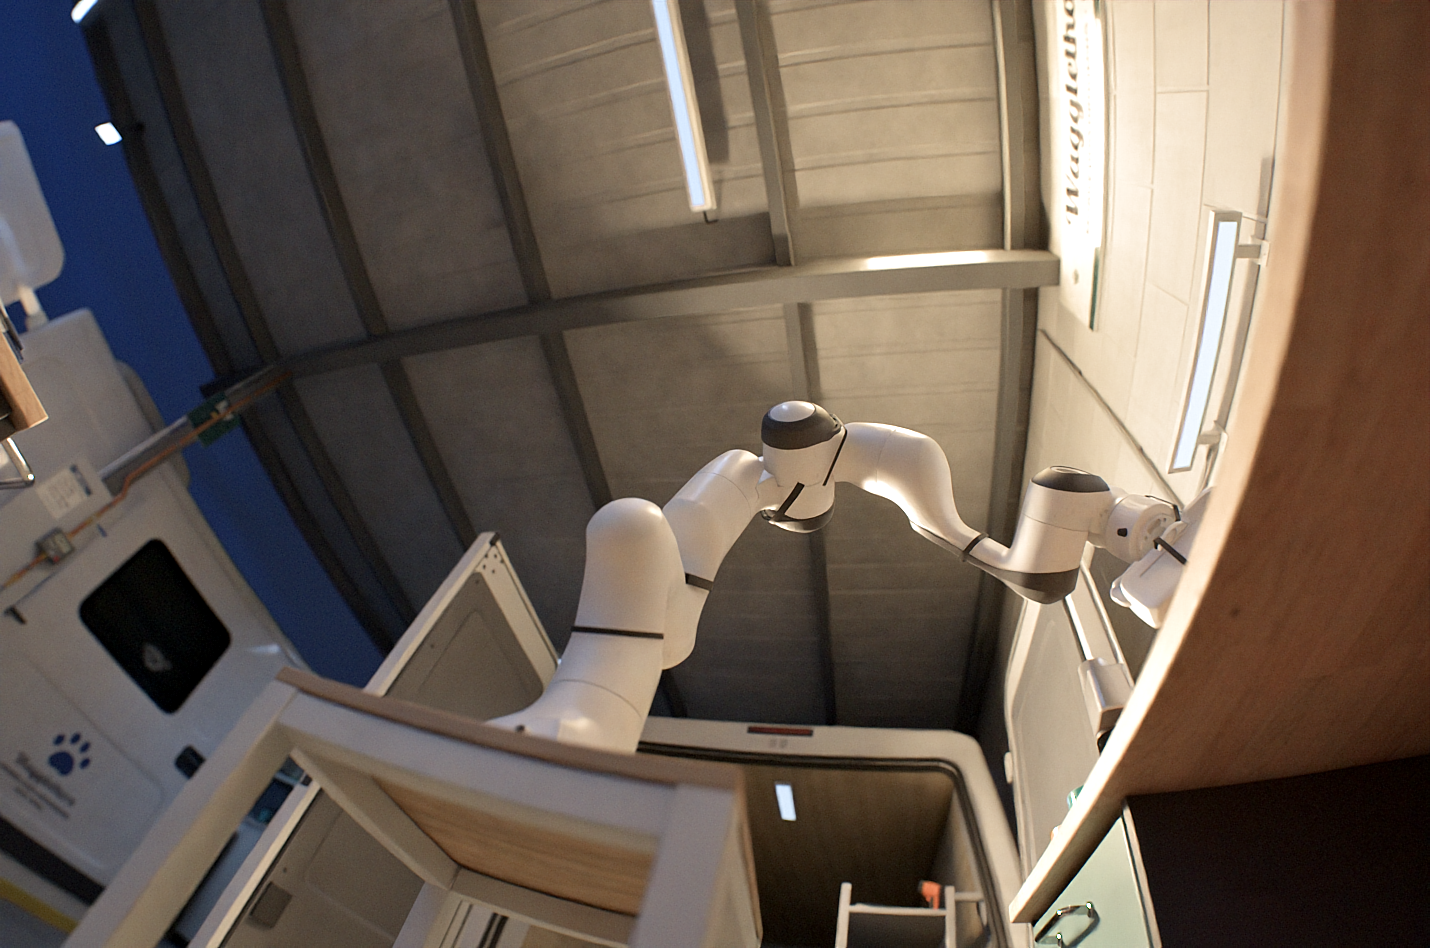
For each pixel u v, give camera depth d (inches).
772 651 140.15
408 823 19.50
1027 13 61.90
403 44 80.40
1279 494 10.33
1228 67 27.79
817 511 35.29
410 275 105.02
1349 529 10.20
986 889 61.32
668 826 11.34
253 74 86.39
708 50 74.52
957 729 137.14
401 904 52.98
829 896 127.45
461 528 134.96
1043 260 69.89
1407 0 4.97
